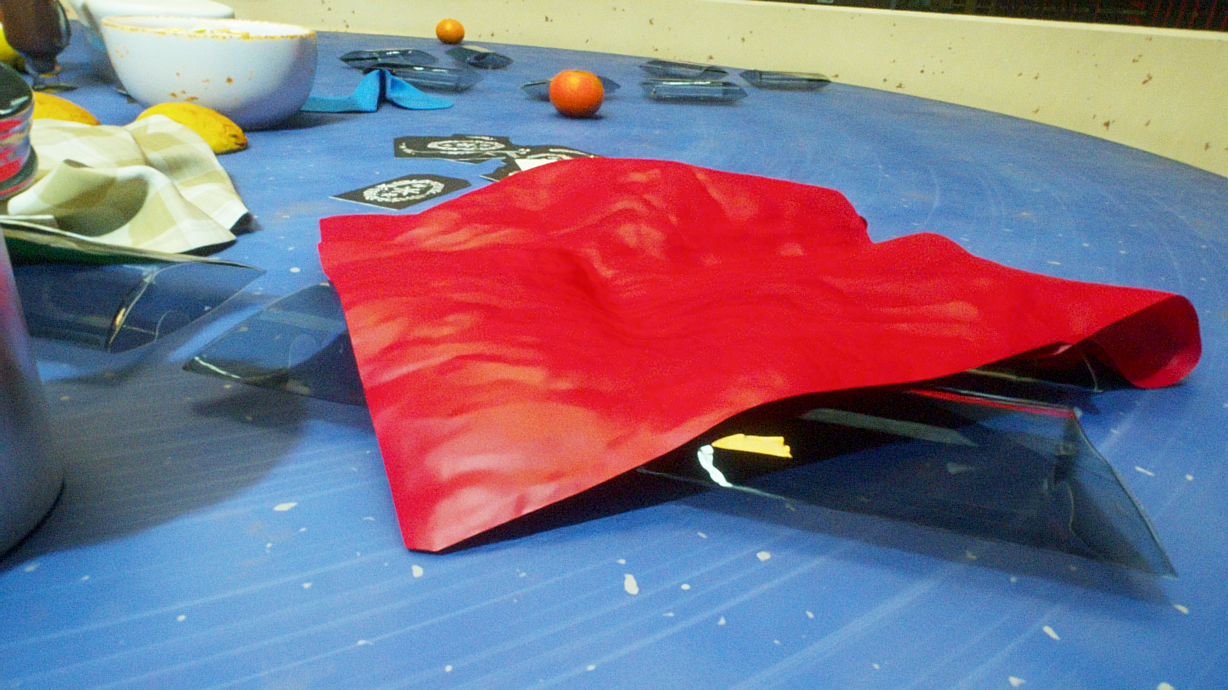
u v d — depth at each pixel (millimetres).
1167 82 854
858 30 1346
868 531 209
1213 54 805
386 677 157
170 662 157
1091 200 605
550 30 1696
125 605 170
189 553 186
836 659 168
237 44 596
